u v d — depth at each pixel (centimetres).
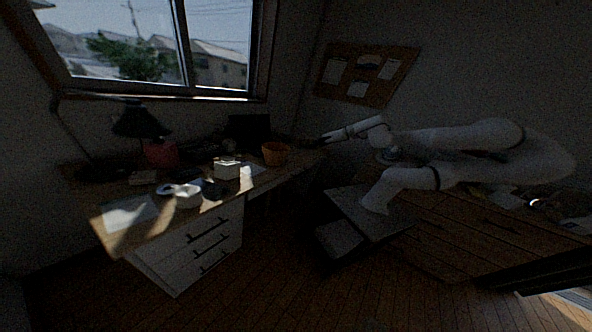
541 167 36.4
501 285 97.3
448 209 81.3
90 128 57.9
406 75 98.2
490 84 82.2
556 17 65.4
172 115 75.2
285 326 72.6
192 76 79.3
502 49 75.7
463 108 91.3
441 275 99.9
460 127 43.9
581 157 77.1
